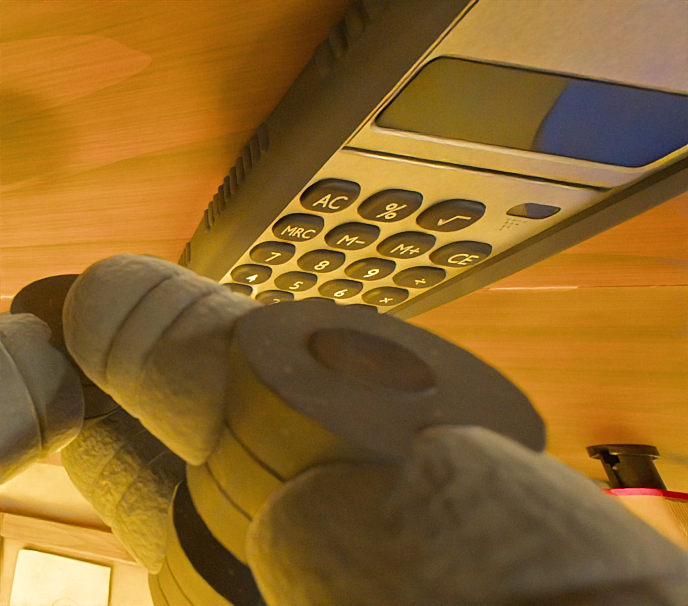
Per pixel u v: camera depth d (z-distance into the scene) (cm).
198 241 11.8
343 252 10.7
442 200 8.7
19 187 12.1
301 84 7.6
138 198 11.7
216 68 8.1
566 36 5.7
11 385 5.1
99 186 11.5
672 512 22.2
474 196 8.4
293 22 7.2
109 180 11.3
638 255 10.8
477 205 8.5
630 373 16.6
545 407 21.1
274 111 8.4
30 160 11.0
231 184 9.7
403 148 7.7
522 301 13.3
